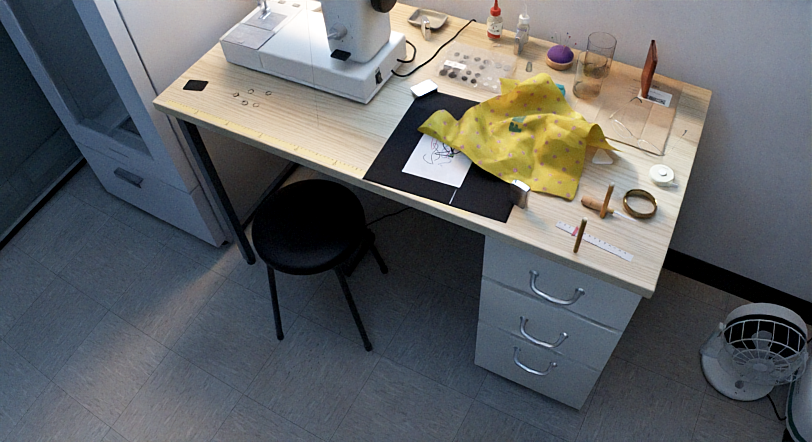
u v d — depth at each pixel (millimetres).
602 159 1191
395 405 1687
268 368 1777
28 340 1868
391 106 1329
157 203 1975
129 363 1804
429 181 1185
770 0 1115
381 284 1940
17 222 2114
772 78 1243
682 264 1852
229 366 1786
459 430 1631
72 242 2123
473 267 1961
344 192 1594
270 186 1974
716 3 1187
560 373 1458
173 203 1891
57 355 1829
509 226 1107
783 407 1588
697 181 1584
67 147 2244
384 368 1760
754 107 1323
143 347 1838
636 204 1122
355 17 1189
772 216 1530
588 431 1603
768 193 1482
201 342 1841
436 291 1913
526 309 1304
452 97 1336
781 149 1364
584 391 1470
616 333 1199
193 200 1783
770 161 1407
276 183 1981
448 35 1486
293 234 1512
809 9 1081
